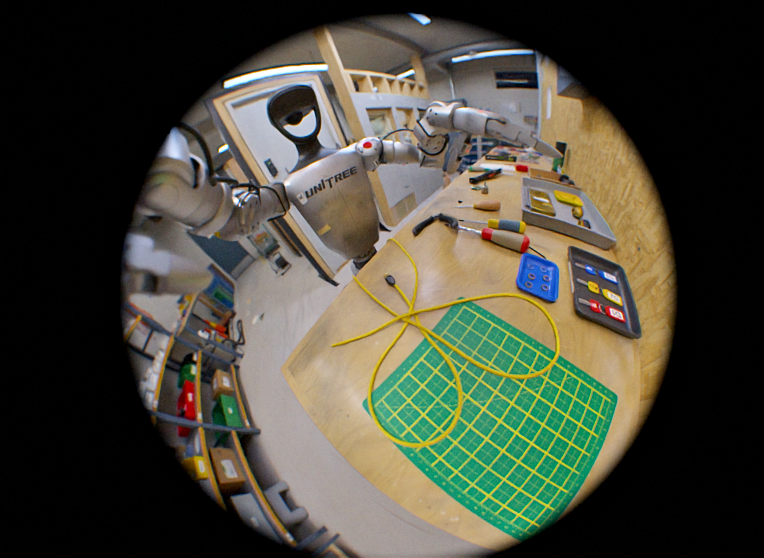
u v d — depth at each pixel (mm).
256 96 408
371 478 113
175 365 660
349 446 143
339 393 192
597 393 86
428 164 342
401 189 1996
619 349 96
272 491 402
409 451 128
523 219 302
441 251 315
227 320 2109
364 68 1289
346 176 295
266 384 1139
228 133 442
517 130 104
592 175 231
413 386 177
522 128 98
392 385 183
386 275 296
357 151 300
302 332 1434
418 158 345
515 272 236
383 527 338
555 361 136
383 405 169
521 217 326
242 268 3511
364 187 341
